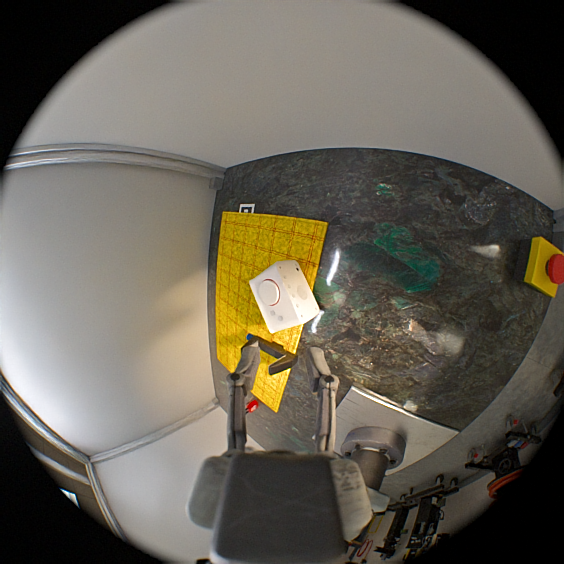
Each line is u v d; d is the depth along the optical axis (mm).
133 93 64
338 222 283
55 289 163
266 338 443
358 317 286
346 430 313
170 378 574
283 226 355
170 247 457
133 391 418
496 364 111
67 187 128
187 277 544
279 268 284
